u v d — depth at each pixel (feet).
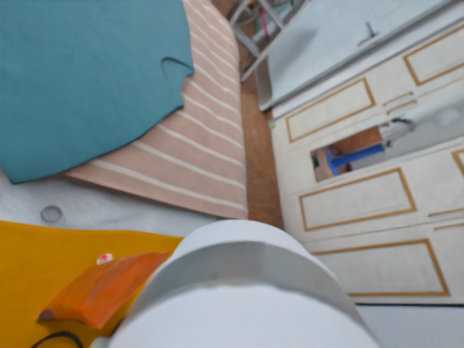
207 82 2.235
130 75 1.494
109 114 1.295
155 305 0.170
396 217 4.513
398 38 5.466
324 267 0.235
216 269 0.181
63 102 1.123
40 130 1.013
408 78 5.116
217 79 2.376
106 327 1.061
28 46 1.080
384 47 5.630
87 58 1.295
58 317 0.731
